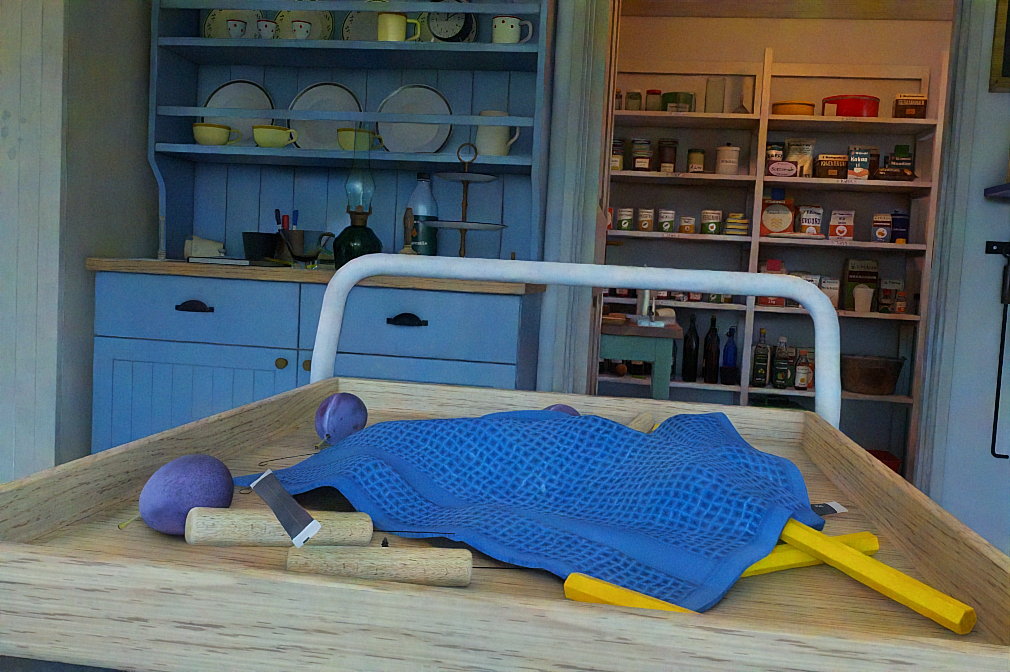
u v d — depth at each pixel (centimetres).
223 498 44.1
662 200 454.0
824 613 39.0
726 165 433.5
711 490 46.8
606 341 347.4
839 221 426.8
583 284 87.4
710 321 454.1
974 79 215.6
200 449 59.0
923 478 225.4
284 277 197.3
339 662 31.0
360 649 30.9
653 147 453.1
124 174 222.3
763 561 43.3
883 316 411.7
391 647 30.7
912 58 433.3
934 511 45.9
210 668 31.7
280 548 43.8
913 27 432.4
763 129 414.3
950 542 43.1
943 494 223.3
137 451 51.3
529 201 232.5
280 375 200.9
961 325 220.4
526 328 206.1
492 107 232.4
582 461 53.6
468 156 213.6
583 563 41.5
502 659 30.2
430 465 54.2
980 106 216.9
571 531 44.8
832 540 43.2
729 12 435.5
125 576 32.0
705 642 29.2
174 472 43.6
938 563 44.6
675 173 420.9
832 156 422.9
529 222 232.8
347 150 217.6
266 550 43.4
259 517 38.7
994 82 214.6
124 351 205.9
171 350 204.2
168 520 43.3
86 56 204.3
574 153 230.1
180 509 43.1
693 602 38.7
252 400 202.2
